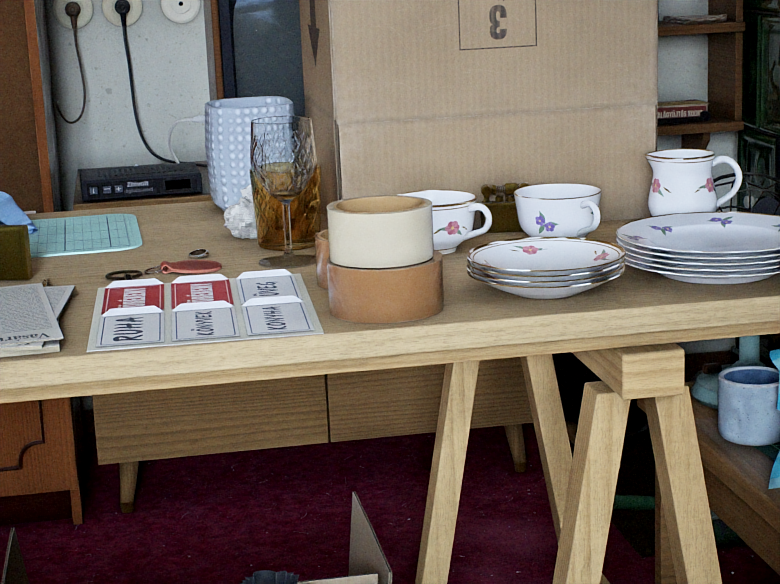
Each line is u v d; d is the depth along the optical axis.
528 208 1.588
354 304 1.338
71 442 2.876
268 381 2.917
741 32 3.246
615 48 1.694
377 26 1.642
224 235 1.745
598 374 1.470
